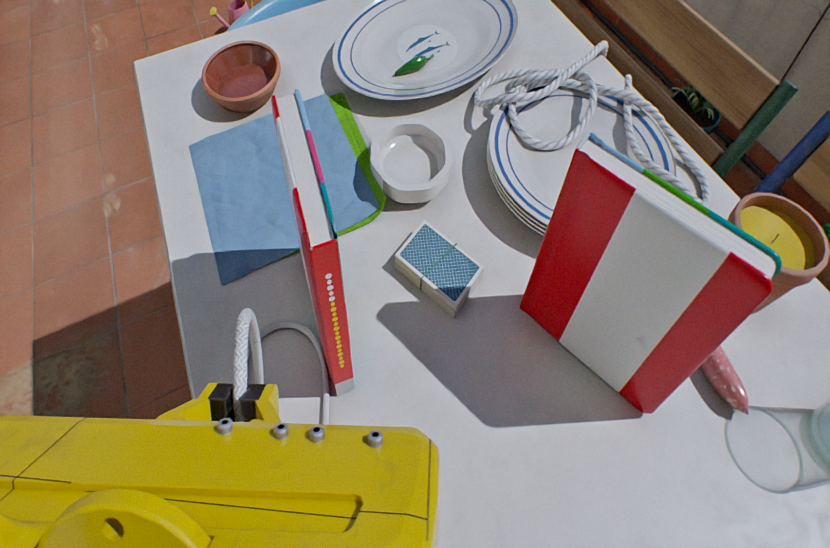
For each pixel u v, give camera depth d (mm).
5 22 2184
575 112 692
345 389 512
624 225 397
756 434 492
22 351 1386
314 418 505
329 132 710
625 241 404
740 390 490
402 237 619
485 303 570
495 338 548
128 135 1816
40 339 1404
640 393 486
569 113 692
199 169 679
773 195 533
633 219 388
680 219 363
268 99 743
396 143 686
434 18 843
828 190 604
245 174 671
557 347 542
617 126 672
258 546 141
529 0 877
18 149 1786
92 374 1349
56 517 155
